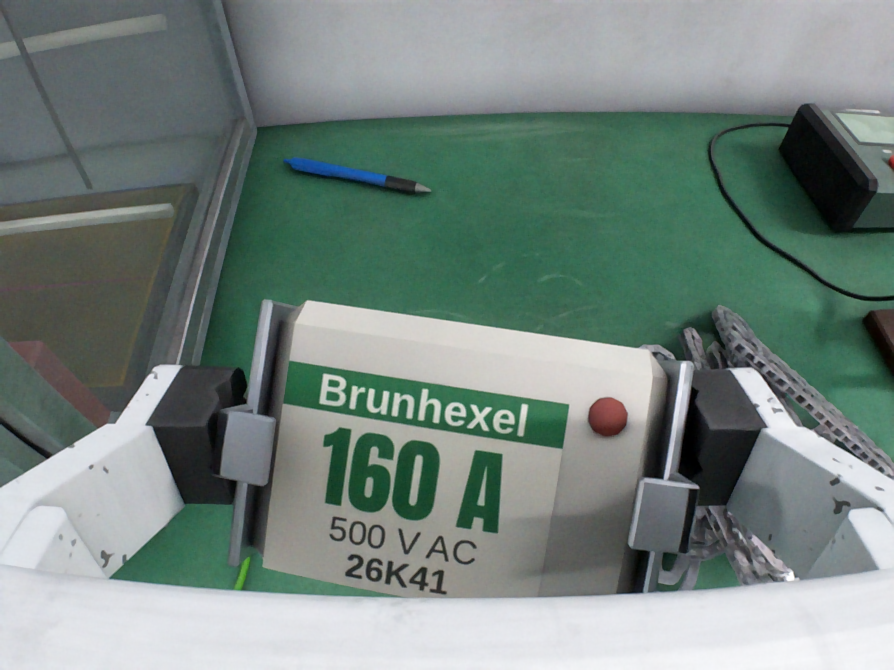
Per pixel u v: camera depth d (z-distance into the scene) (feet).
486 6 1.475
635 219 1.451
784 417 0.258
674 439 0.263
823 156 1.425
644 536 0.237
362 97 1.685
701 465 0.268
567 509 0.269
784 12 1.496
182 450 0.262
